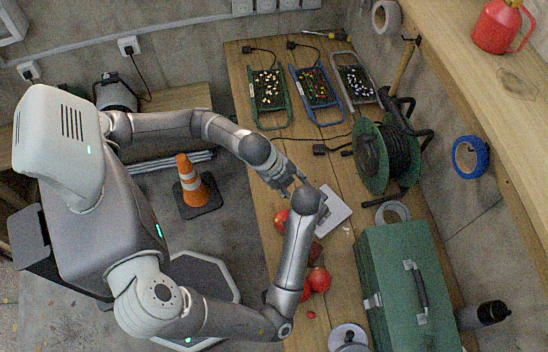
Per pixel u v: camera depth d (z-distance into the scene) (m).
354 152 1.181
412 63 1.088
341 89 1.372
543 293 0.648
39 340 1.683
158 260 0.671
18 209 1.930
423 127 1.105
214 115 0.932
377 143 0.986
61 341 1.689
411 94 1.140
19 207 1.913
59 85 1.452
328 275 0.980
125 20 1.346
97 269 0.571
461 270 0.992
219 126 0.875
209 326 0.643
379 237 0.926
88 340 1.702
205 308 0.649
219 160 2.271
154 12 1.349
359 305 0.993
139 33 1.403
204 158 2.225
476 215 0.889
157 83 1.708
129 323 0.562
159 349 1.695
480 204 0.865
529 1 0.561
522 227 0.686
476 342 0.915
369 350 0.871
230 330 0.680
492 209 0.816
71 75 1.521
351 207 1.153
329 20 1.568
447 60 0.560
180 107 1.681
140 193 0.770
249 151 0.733
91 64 1.499
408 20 1.012
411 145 0.998
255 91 1.337
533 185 0.428
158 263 0.633
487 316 0.735
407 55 1.018
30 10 1.171
